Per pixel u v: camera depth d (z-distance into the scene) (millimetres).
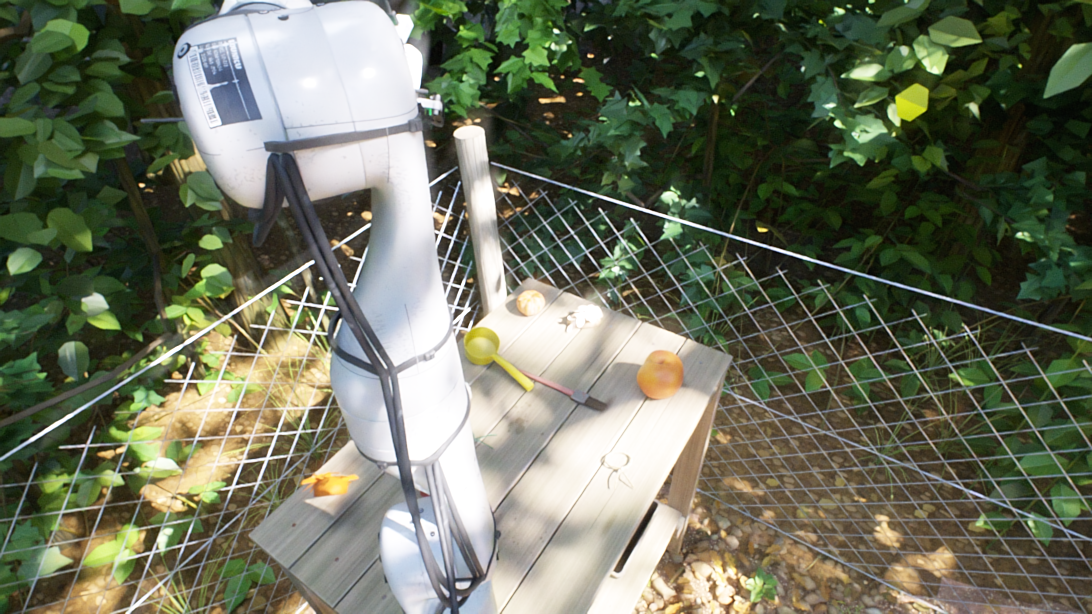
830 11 1413
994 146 1599
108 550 1661
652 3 1349
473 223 1483
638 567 1385
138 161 2177
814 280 2304
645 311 2388
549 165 2111
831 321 2158
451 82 1504
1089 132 1792
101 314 1525
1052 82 810
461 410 424
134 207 1727
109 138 1049
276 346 2287
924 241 1803
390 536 514
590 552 833
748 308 2290
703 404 1032
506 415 1031
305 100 256
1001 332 2012
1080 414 1387
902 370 1854
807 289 1995
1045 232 1386
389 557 506
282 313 2282
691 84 1380
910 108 942
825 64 1236
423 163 307
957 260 1848
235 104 246
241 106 247
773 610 1534
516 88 1434
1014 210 1493
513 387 1082
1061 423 1323
